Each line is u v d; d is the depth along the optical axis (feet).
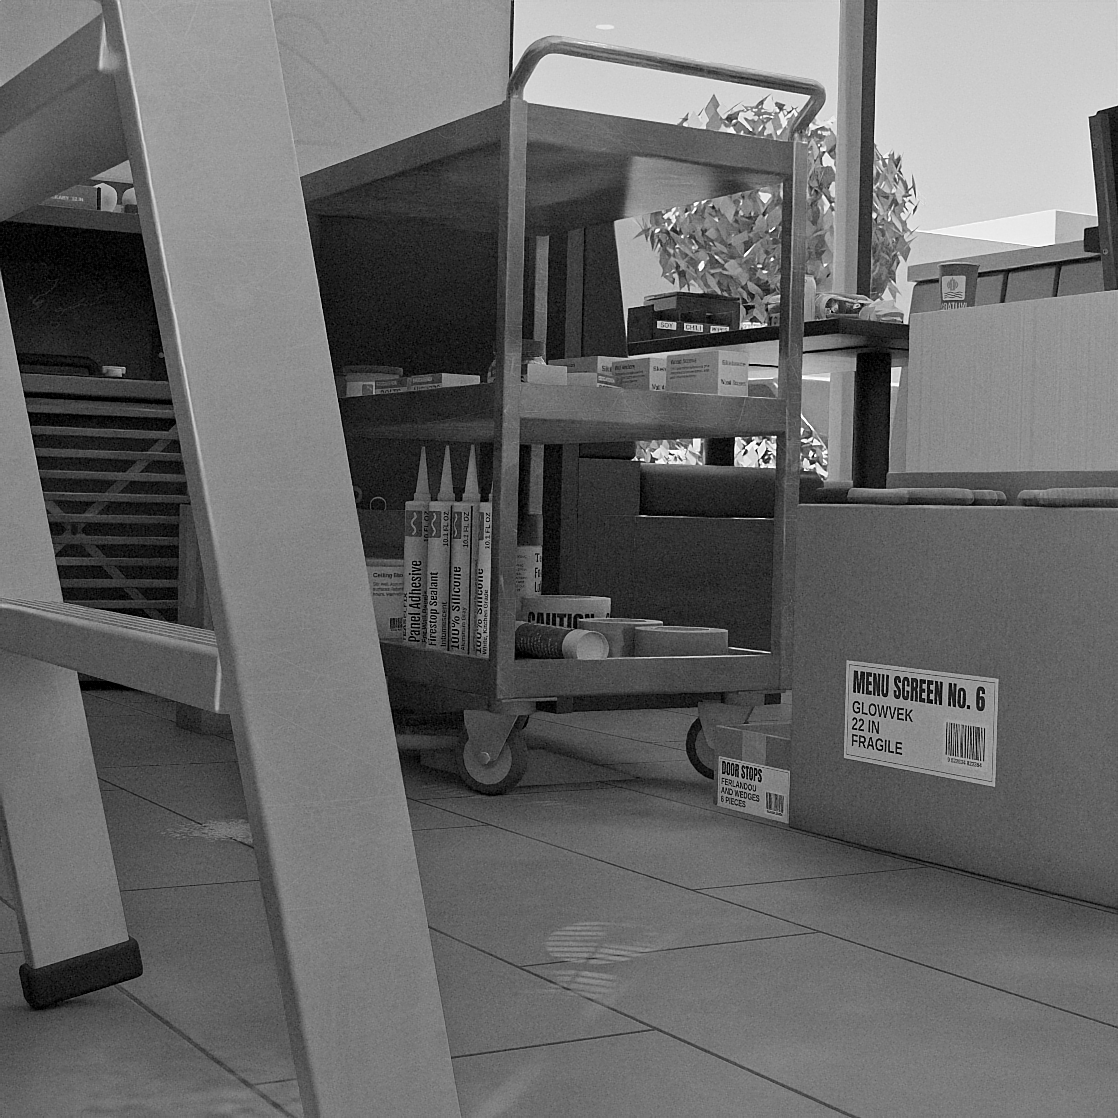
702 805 7.795
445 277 12.497
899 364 14.510
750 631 11.898
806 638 7.180
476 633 8.375
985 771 6.345
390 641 9.402
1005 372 6.924
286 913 2.825
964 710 6.435
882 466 13.386
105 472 11.850
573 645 8.162
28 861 4.378
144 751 9.059
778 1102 3.849
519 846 6.737
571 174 8.397
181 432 2.770
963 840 6.435
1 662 4.332
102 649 3.332
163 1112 3.689
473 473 8.407
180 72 2.700
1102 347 6.516
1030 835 6.165
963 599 6.446
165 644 3.050
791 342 8.351
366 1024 2.898
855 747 6.926
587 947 5.192
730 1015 4.516
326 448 2.833
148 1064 4.003
